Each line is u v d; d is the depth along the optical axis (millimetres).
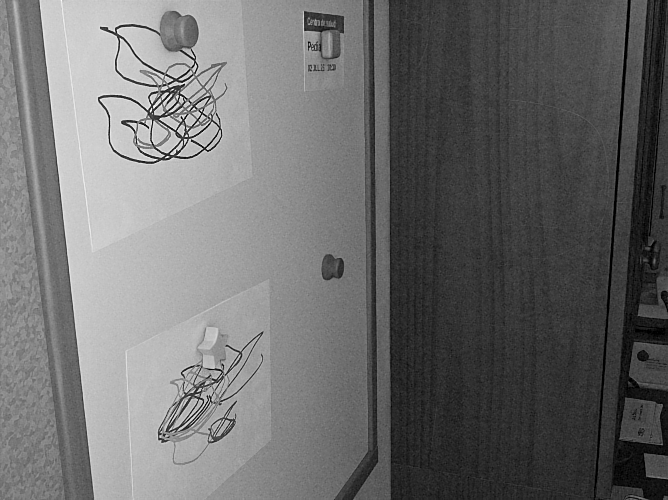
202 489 655
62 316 476
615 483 1804
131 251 543
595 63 944
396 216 1077
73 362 488
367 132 935
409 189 1061
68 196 481
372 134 943
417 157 1047
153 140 555
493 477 1123
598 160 970
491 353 1079
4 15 425
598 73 946
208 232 633
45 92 448
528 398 1076
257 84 688
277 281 754
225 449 686
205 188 623
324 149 832
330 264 850
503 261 1042
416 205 1063
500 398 1090
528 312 1047
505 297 1053
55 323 471
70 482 496
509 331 1062
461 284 1069
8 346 446
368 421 1030
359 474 994
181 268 601
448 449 1136
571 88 961
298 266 795
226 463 689
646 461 1883
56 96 465
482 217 1037
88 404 514
